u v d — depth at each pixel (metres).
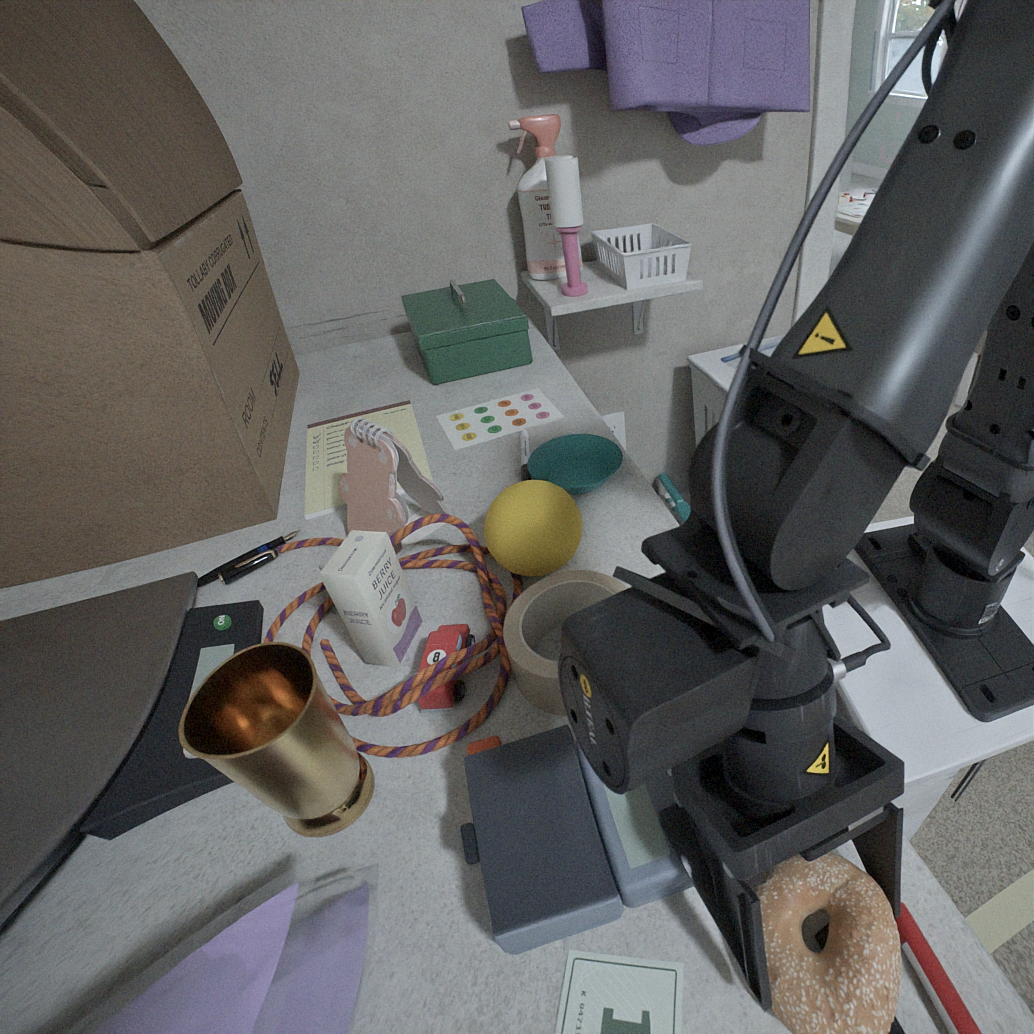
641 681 0.211
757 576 0.242
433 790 0.386
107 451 0.516
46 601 0.536
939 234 0.188
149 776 0.366
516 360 0.913
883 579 0.473
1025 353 0.296
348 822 0.361
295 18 0.793
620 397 1.382
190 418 0.532
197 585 0.534
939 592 0.416
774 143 1.200
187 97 0.654
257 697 0.353
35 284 0.446
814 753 0.268
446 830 0.363
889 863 0.291
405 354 0.974
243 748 0.342
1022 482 0.319
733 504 0.221
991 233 0.183
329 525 0.618
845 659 0.302
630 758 0.208
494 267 1.110
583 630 0.230
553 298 1.001
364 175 0.937
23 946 0.344
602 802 0.340
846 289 0.209
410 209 0.998
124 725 0.389
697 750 0.231
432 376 0.867
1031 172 0.179
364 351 0.991
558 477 0.670
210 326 0.539
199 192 0.577
